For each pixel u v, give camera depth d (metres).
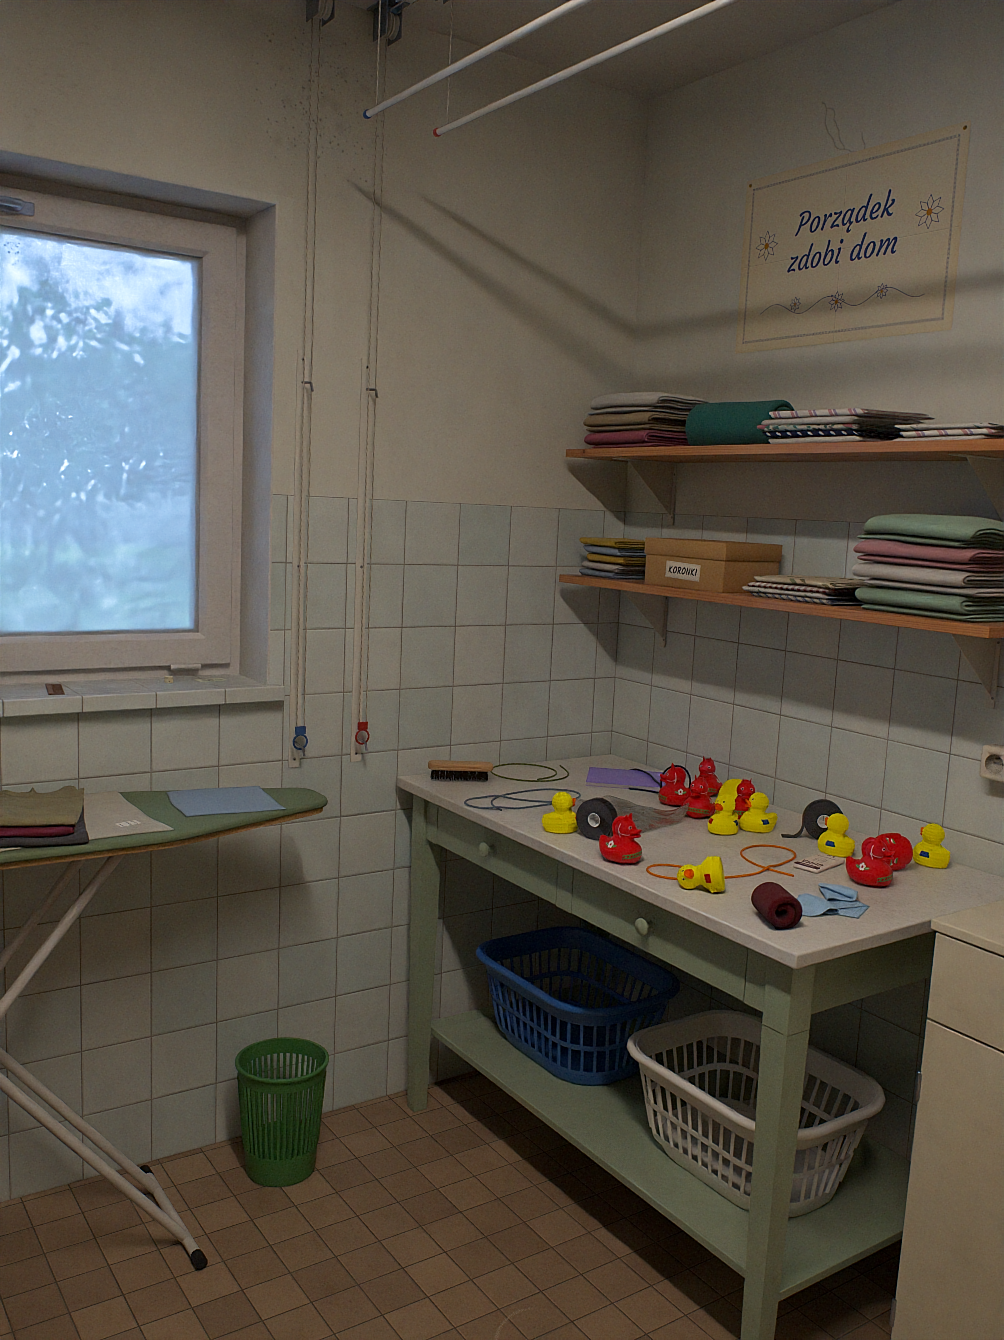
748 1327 1.945
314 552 2.637
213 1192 2.519
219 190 2.395
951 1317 1.846
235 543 2.703
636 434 2.741
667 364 2.972
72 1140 2.159
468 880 3.019
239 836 2.633
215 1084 2.689
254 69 2.398
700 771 2.739
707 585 2.578
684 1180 2.269
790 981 1.826
